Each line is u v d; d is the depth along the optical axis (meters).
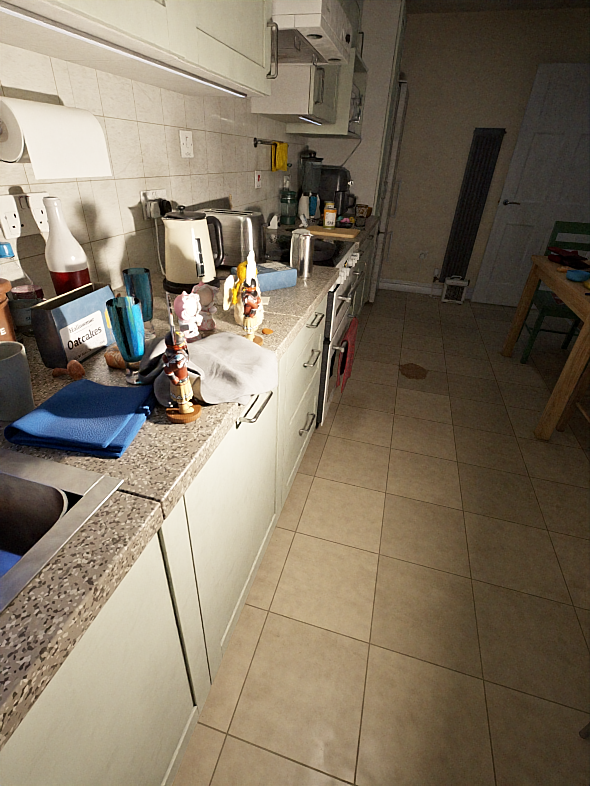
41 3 0.550
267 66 1.268
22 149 0.736
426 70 3.453
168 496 0.505
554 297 2.865
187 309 0.852
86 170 0.872
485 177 3.659
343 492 1.735
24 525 0.562
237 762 0.953
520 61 3.259
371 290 3.864
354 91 2.468
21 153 0.742
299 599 1.309
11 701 0.311
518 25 3.160
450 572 1.417
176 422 0.628
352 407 2.330
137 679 0.613
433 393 2.508
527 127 3.359
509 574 1.420
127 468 0.538
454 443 2.070
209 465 0.741
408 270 4.318
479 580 1.395
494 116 3.478
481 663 1.163
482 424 2.231
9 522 0.570
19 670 0.327
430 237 4.096
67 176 0.827
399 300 4.146
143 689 0.640
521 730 1.029
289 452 1.479
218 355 0.805
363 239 2.221
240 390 0.716
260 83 1.241
